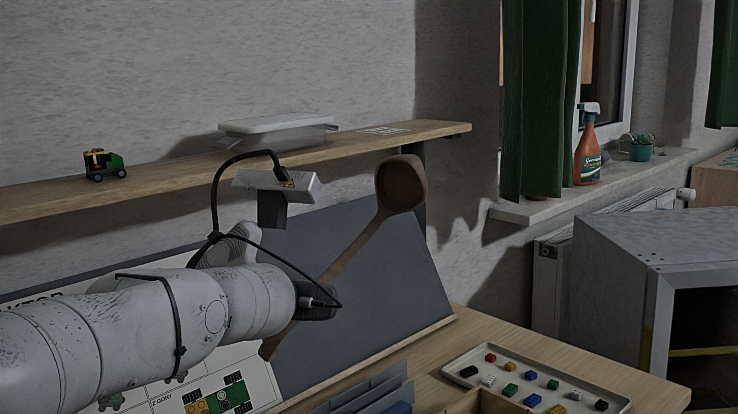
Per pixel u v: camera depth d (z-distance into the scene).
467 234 1.639
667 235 1.464
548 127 1.346
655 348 1.281
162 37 0.964
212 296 0.412
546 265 1.811
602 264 1.502
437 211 1.531
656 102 2.470
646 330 1.302
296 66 1.155
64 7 0.858
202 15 1.005
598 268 1.527
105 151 0.931
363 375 1.106
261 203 0.593
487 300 1.764
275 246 1.099
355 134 1.157
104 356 0.332
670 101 2.490
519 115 1.293
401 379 1.014
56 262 0.908
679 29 2.431
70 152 0.896
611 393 0.996
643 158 2.207
